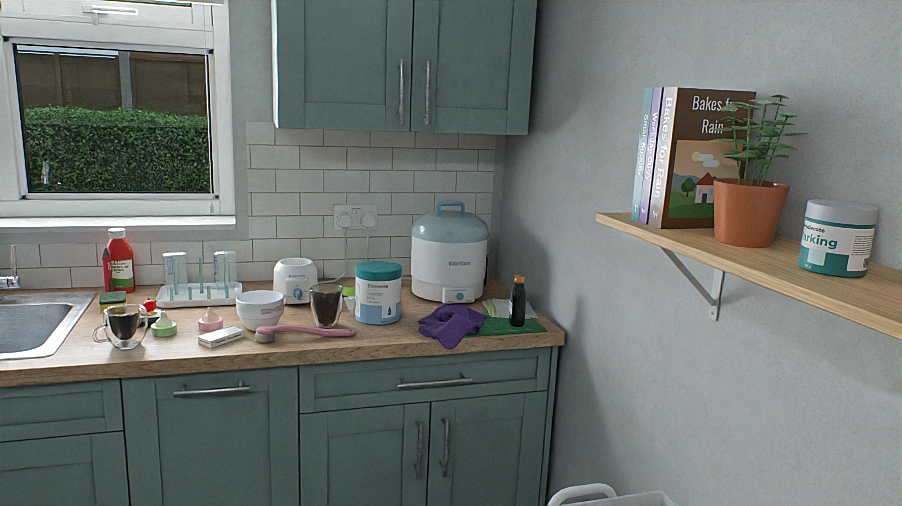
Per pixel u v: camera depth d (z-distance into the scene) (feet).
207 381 5.160
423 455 5.883
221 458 5.368
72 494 5.087
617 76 5.195
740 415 3.973
